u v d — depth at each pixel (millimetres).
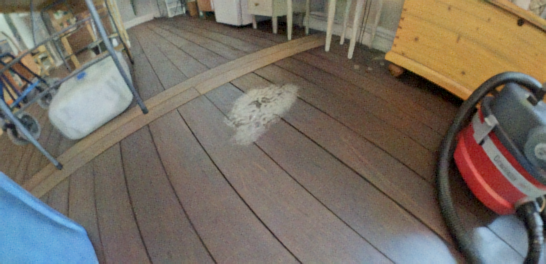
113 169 468
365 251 316
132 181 441
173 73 933
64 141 561
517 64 326
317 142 543
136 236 330
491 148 269
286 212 394
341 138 552
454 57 550
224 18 1595
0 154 460
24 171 406
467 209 332
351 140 545
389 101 692
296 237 352
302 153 515
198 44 1291
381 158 490
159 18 3280
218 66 948
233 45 1195
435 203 368
